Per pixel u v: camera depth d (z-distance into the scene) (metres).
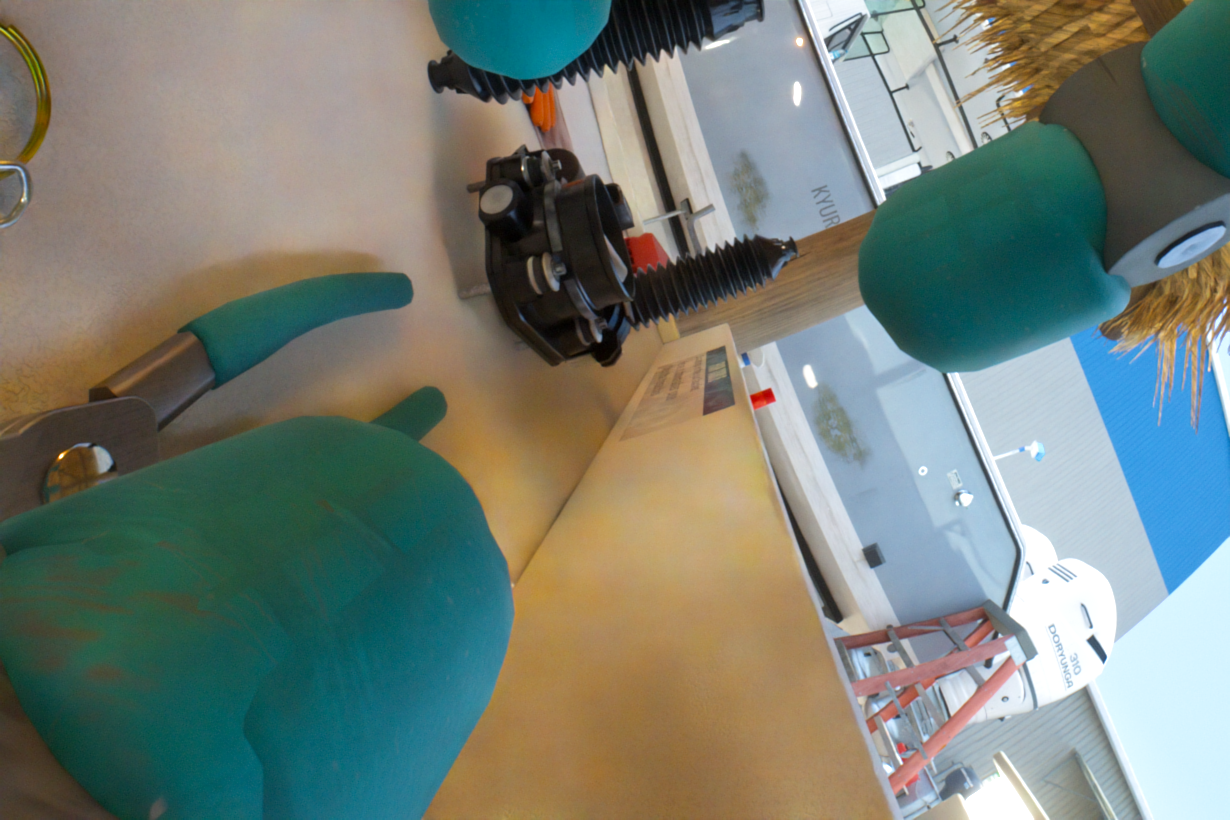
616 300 0.240
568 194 0.246
